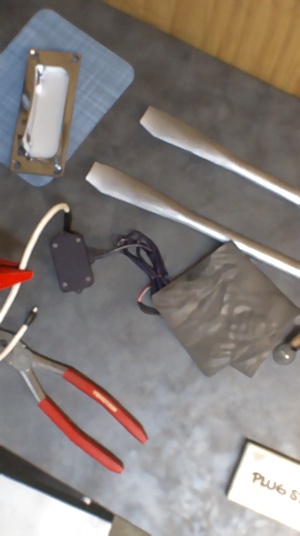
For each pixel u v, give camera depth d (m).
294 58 0.610
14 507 0.734
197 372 0.607
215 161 0.631
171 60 0.668
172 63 0.667
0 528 0.730
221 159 0.629
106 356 0.613
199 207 0.637
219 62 0.665
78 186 0.645
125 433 0.599
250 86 0.659
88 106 0.659
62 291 0.613
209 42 0.666
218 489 0.587
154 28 0.675
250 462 0.577
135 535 1.412
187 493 0.587
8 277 0.498
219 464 0.591
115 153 0.651
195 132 0.634
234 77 0.662
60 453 0.598
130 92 0.662
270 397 0.601
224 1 0.584
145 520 0.584
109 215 0.639
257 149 0.646
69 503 0.737
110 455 0.585
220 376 0.606
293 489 0.571
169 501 0.587
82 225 0.638
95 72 0.666
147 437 0.586
